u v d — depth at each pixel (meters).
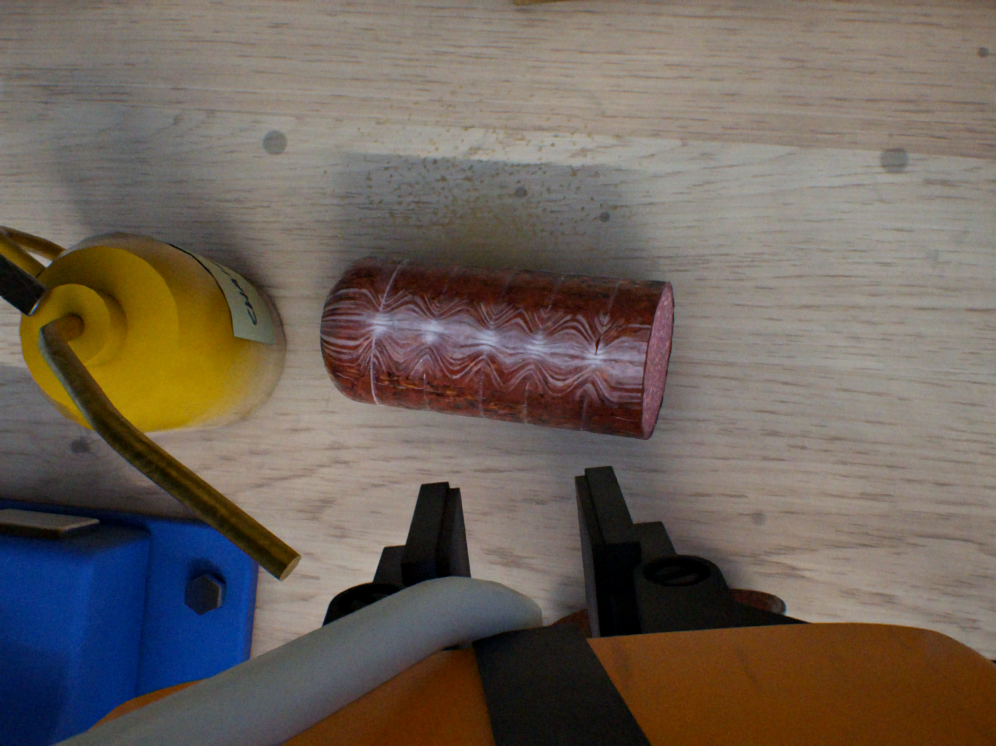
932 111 0.407
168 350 0.337
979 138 0.404
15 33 0.453
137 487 0.443
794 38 0.414
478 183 0.428
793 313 0.412
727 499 0.414
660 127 0.419
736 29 0.416
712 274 0.416
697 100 0.418
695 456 0.416
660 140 0.419
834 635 0.100
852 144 0.410
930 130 0.407
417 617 0.093
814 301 0.411
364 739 0.087
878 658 0.094
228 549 0.424
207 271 0.367
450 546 0.150
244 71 0.440
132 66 0.446
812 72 0.413
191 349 0.343
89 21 0.449
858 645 0.097
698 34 0.418
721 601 0.125
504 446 0.425
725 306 0.415
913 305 0.407
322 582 0.433
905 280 0.407
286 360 0.437
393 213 0.432
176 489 0.243
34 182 0.451
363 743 0.086
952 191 0.405
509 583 0.424
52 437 0.448
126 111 0.446
